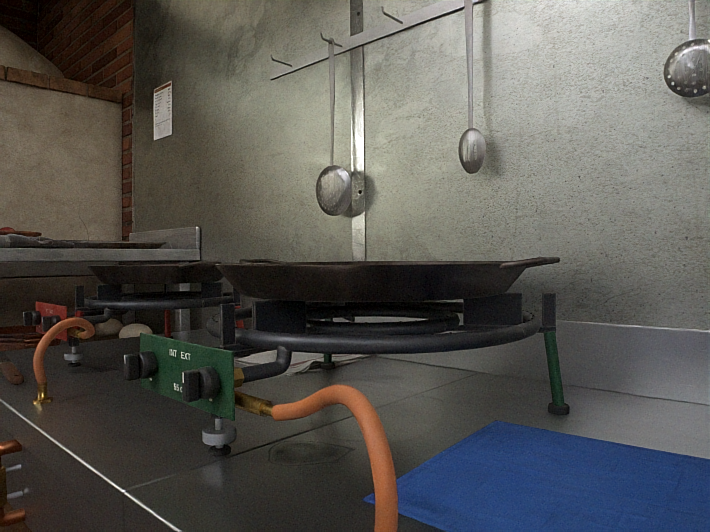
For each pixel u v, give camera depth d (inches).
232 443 26.41
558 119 38.45
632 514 18.21
